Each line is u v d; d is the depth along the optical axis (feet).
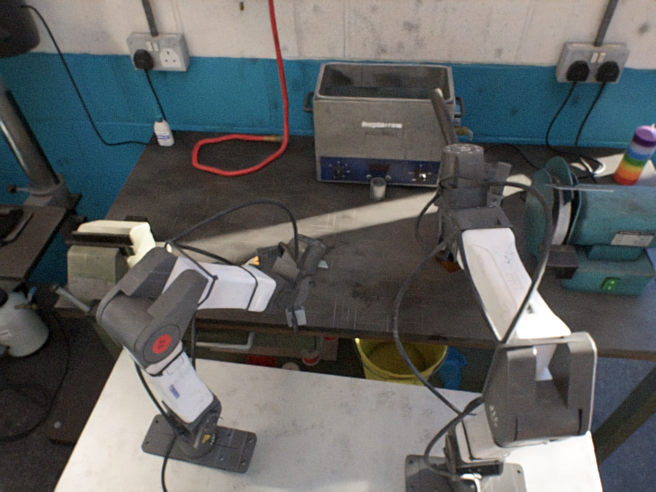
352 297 3.632
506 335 1.643
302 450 2.933
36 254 4.177
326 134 4.063
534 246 3.416
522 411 1.681
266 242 4.021
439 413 3.063
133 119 5.212
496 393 1.760
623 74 4.314
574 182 3.211
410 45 4.321
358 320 3.496
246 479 2.832
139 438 3.006
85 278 3.291
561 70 4.189
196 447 2.689
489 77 4.460
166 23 4.400
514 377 1.645
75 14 4.426
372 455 2.904
